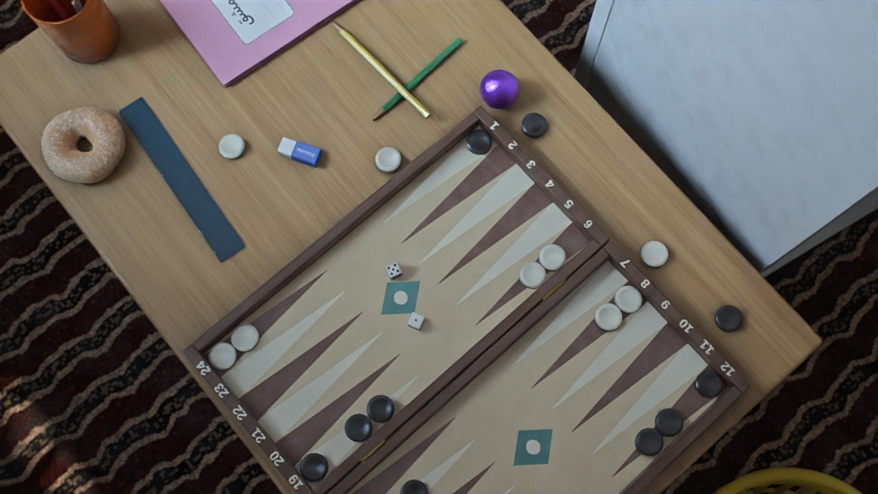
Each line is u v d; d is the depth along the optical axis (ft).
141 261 3.145
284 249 3.161
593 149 3.269
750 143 2.897
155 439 3.952
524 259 3.132
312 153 3.215
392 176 3.235
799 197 2.796
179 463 3.926
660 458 2.906
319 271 3.114
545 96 3.321
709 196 3.372
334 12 3.372
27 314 4.090
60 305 4.102
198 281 3.129
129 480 3.906
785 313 3.119
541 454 2.961
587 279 3.115
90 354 4.046
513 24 3.396
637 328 3.073
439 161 3.222
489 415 2.992
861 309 4.132
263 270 3.141
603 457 2.961
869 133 2.323
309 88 3.321
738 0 2.547
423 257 3.130
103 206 3.196
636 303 3.071
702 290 3.137
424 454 2.958
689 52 2.951
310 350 3.043
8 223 4.200
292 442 2.964
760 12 2.482
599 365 3.039
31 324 4.078
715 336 3.096
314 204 3.205
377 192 3.129
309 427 2.977
